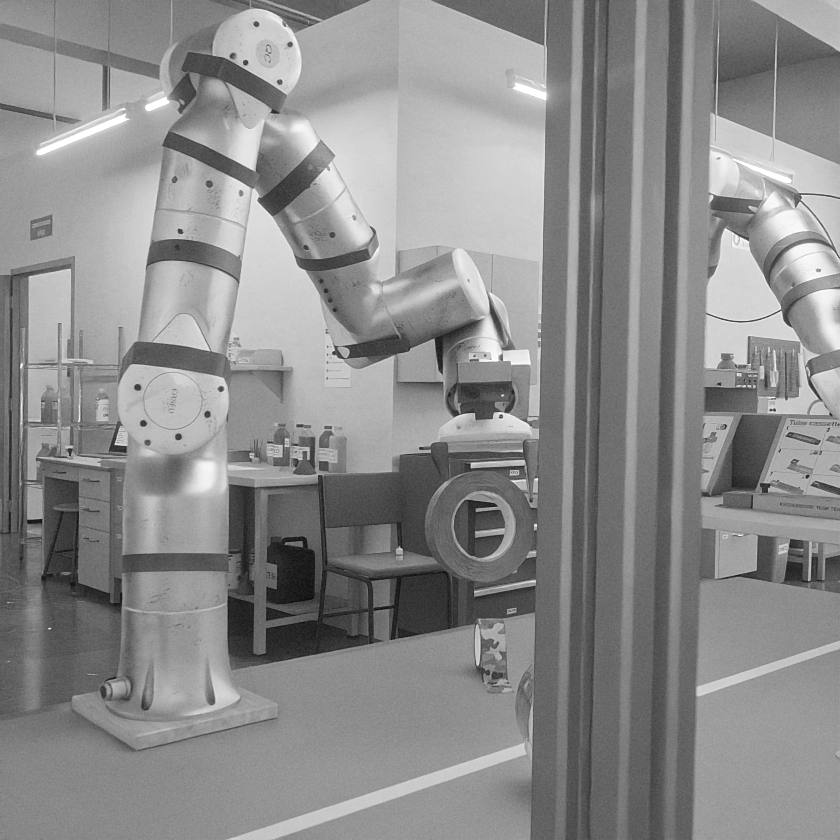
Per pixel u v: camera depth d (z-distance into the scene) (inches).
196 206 42.38
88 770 40.11
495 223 201.66
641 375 5.90
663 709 6.29
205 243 42.51
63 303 369.10
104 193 268.88
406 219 184.78
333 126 196.25
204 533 45.38
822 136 328.91
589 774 6.34
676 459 6.22
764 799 38.40
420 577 180.46
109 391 267.43
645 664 6.02
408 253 181.70
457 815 36.43
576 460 6.28
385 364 185.34
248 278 218.42
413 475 181.66
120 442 253.14
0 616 200.48
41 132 410.54
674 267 6.21
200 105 42.90
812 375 54.12
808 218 59.33
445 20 190.08
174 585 44.78
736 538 228.58
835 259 57.26
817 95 330.06
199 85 43.43
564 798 6.32
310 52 201.57
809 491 118.59
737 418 131.78
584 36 6.20
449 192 192.31
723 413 133.74
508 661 57.87
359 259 50.07
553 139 6.32
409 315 51.53
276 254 210.64
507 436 48.61
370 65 187.96
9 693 149.82
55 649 175.73
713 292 260.72
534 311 194.05
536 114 209.36
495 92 200.40
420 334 52.24
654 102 5.89
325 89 198.05
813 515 107.33
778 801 38.23
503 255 203.64
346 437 193.87
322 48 198.68
